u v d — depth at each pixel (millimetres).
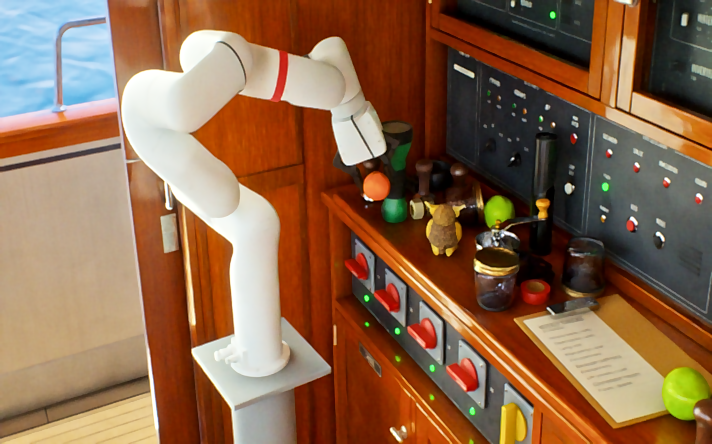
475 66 2065
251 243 1652
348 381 2282
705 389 1330
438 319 1838
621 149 1658
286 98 1644
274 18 2000
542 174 1778
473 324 1589
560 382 1459
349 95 1791
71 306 2968
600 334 1570
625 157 1651
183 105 1426
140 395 3073
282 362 1771
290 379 1738
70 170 2823
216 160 1590
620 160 1665
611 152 1684
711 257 1500
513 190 2010
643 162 1610
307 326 2303
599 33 1590
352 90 1791
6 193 2755
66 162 2809
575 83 1675
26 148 2735
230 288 2168
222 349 1767
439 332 1841
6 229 2789
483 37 1932
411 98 2233
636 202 1645
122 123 1990
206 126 2007
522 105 1921
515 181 1996
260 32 1995
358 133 1846
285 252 2207
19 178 2758
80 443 2859
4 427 2939
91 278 2969
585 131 1744
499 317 1638
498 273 1615
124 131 1997
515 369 1485
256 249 1662
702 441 1252
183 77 1432
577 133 1767
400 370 1976
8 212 2776
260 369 1752
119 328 3073
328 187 2204
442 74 2190
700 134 1415
